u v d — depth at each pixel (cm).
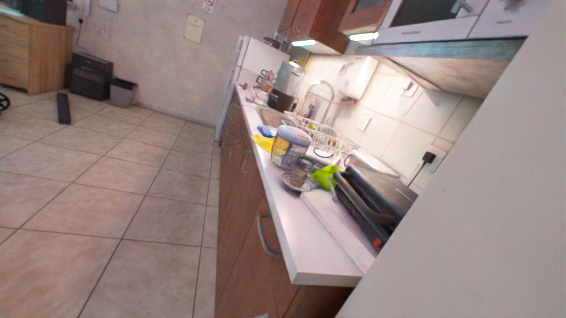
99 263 112.9
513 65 25.8
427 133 89.9
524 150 23.1
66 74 281.7
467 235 25.7
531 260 20.7
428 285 28.1
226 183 159.8
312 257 42.6
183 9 291.0
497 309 21.9
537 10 36.7
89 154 186.3
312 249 44.7
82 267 108.3
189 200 182.6
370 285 35.9
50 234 116.4
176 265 127.8
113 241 126.2
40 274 99.4
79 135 205.0
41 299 91.9
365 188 60.0
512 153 23.9
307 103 209.3
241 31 317.3
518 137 23.8
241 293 72.6
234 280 83.2
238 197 112.6
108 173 174.5
